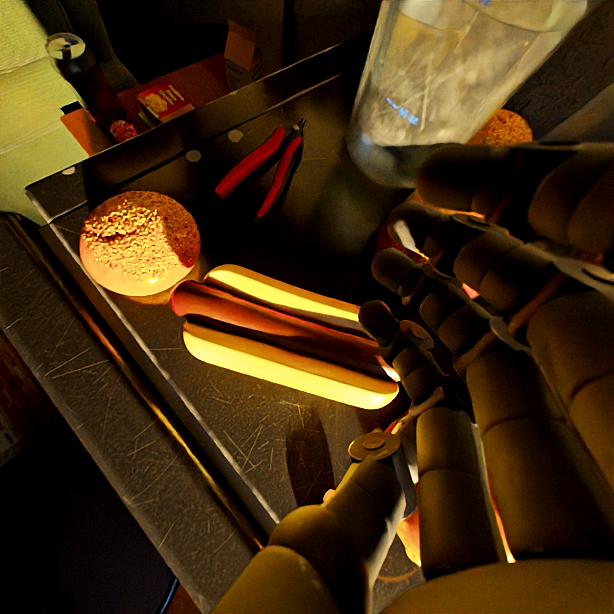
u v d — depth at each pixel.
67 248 0.178
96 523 0.586
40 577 0.545
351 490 0.060
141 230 0.151
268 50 0.531
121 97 0.510
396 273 0.087
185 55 0.804
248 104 0.232
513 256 0.053
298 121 0.225
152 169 0.202
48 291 0.172
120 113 0.469
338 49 0.268
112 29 0.998
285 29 0.457
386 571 0.159
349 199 0.224
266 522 0.169
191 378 0.169
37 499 0.581
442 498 0.051
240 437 0.165
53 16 0.426
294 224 0.209
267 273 0.195
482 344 0.064
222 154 0.215
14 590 0.508
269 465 0.163
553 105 0.274
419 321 0.205
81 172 0.191
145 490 0.153
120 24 1.008
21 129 0.480
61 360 0.163
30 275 0.172
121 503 0.603
